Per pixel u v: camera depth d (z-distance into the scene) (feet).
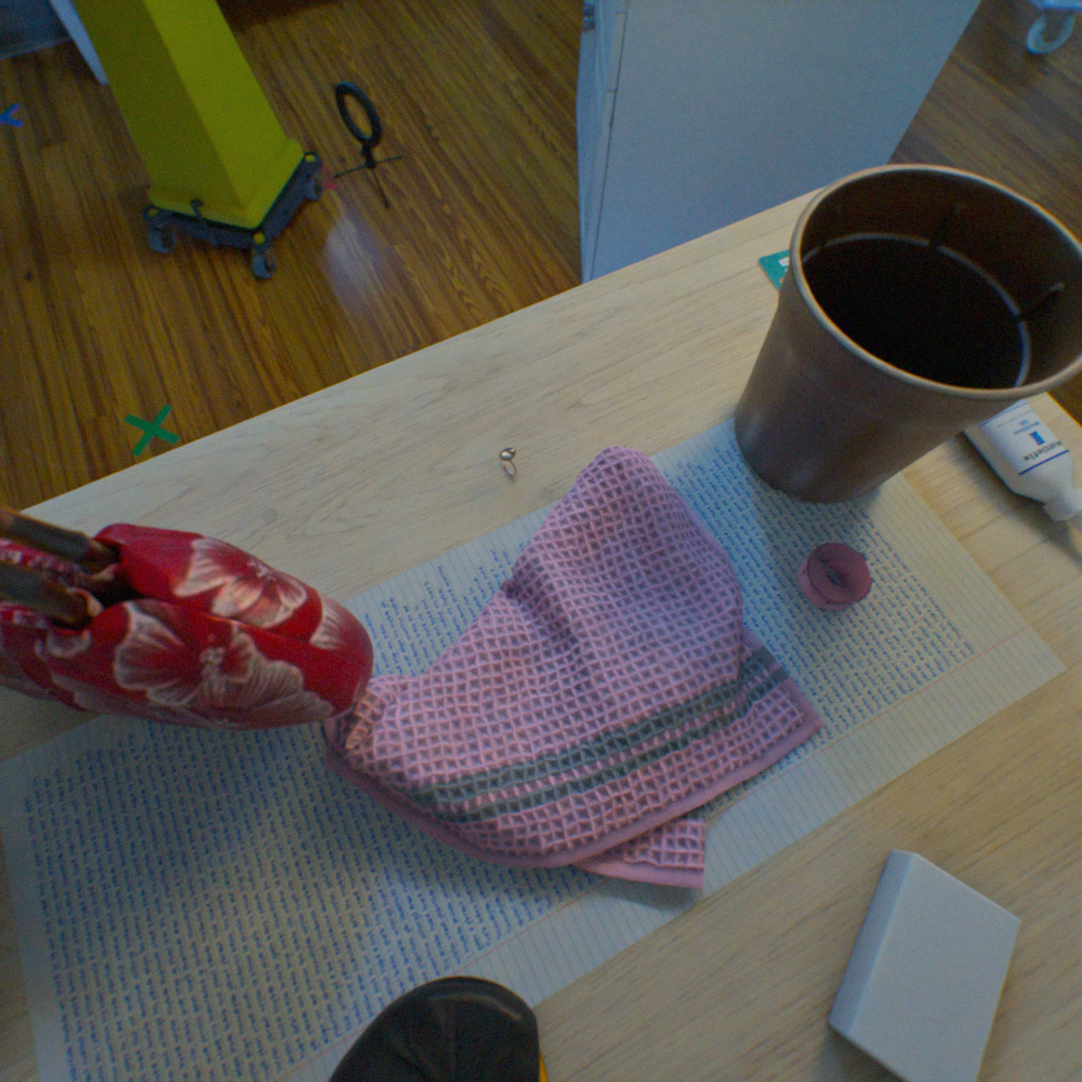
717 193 4.482
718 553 1.364
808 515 1.432
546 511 1.438
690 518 1.408
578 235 5.647
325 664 0.949
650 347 1.625
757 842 1.165
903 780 1.208
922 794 1.198
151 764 1.223
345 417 1.542
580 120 5.767
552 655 1.242
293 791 1.203
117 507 1.446
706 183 4.409
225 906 1.127
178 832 1.175
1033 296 1.135
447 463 1.490
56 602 0.726
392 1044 0.986
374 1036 0.993
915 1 3.383
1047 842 1.165
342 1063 0.990
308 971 1.087
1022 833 1.171
